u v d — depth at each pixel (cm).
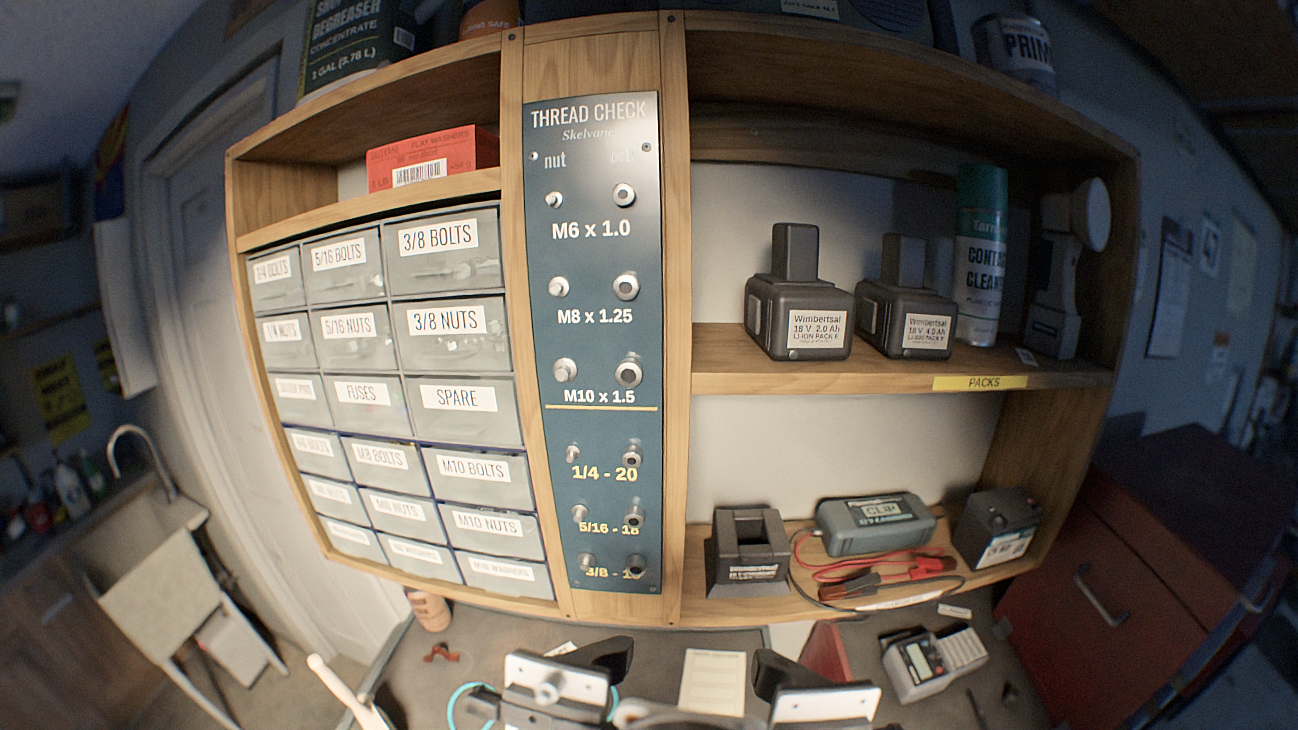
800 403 51.0
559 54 23.3
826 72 26.8
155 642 43.3
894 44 20.1
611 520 34.3
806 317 30.0
